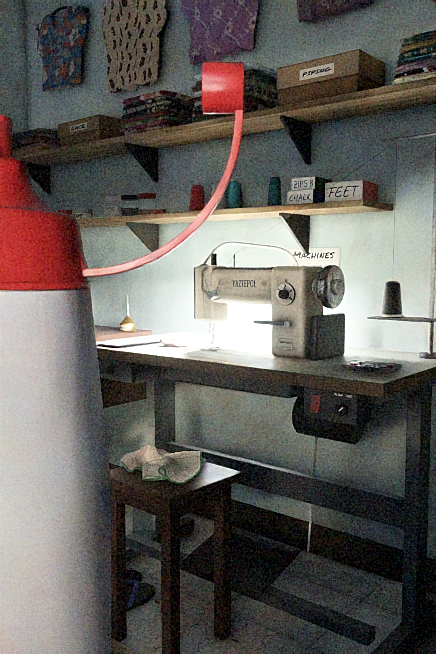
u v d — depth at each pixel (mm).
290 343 1724
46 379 185
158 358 1800
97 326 2647
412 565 1710
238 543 1996
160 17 2471
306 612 1707
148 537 2278
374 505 1789
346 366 1548
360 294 2075
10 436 179
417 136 1738
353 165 2057
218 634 1750
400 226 1973
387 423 2049
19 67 3074
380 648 1626
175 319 2605
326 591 2004
